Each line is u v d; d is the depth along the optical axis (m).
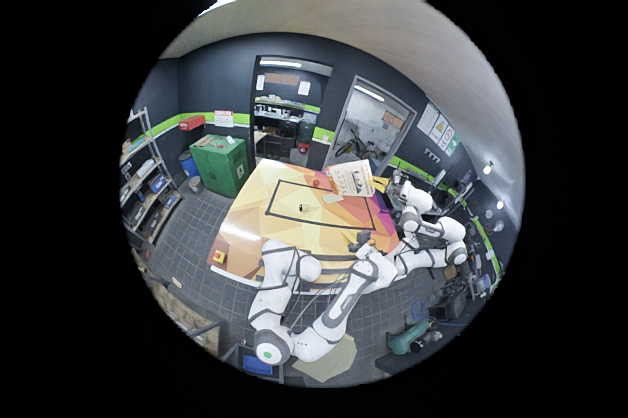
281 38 0.594
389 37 0.340
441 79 0.414
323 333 0.148
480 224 1.312
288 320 0.681
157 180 0.541
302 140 3.536
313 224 0.938
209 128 1.188
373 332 0.616
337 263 0.732
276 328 0.153
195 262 0.685
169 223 0.724
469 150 1.122
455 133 1.097
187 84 0.595
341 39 0.598
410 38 0.243
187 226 0.917
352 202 1.272
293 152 3.292
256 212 0.847
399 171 0.482
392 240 0.999
